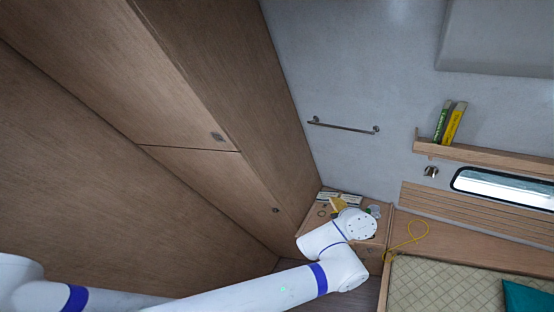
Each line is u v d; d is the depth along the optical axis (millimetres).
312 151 1202
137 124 630
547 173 629
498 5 384
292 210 1086
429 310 889
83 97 569
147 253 812
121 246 729
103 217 672
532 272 993
